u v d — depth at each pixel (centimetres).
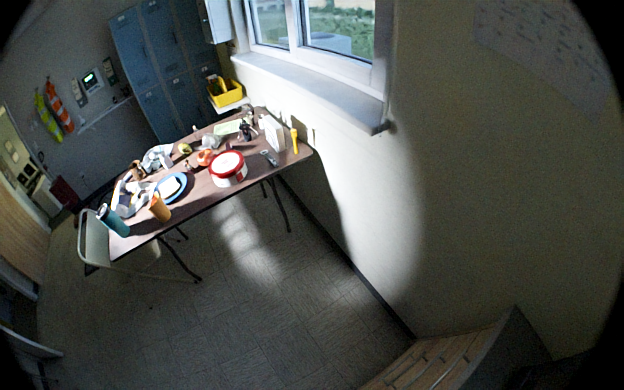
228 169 84.2
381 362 91.2
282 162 94.5
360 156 71.8
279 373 92.5
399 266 80.1
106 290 122.3
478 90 26.8
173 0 107.6
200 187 89.0
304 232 154.5
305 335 107.8
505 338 25.5
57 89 96.8
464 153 36.3
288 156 96.9
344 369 91.6
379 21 40.4
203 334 108.1
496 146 28.4
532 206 24.1
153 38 122.6
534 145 20.5
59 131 118.5
